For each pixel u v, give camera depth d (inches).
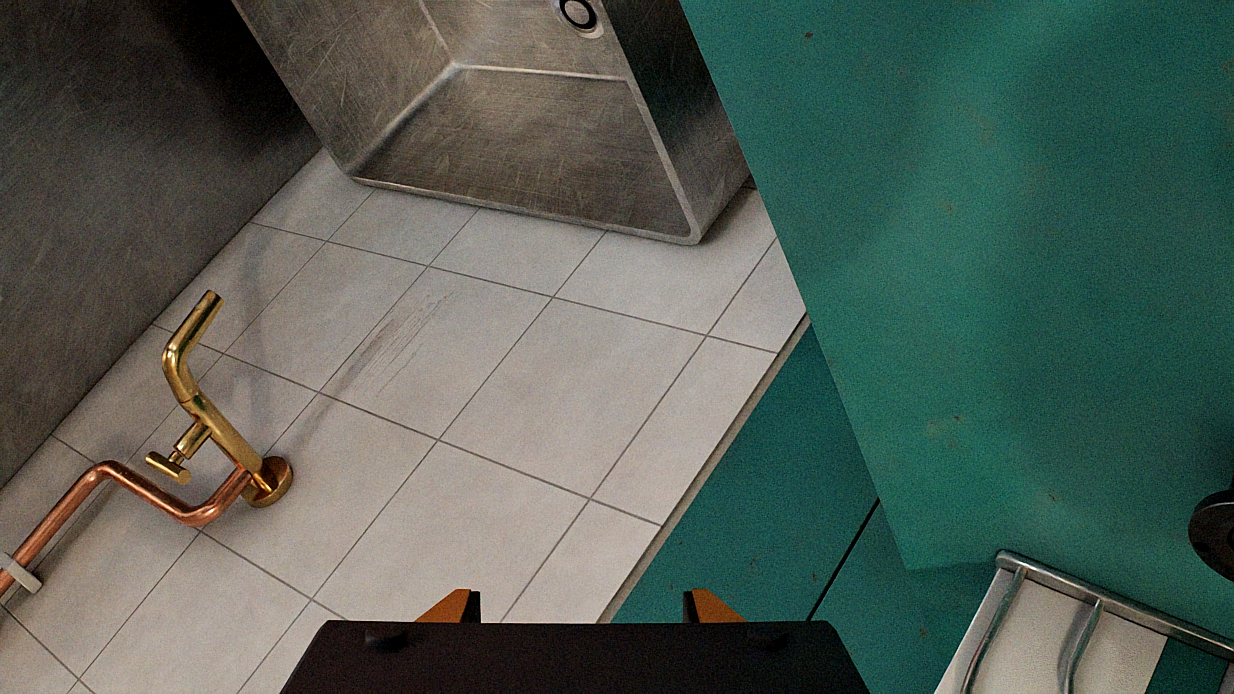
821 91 12.41
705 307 45.08
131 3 54.85
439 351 49.19
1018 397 14.41
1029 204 11.84
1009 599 16.88
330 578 42.48
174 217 59.48
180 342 42.42
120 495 50.71
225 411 51.99
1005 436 15.20
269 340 54.51
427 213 56.85
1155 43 9.46
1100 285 12.08
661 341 44.69
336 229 59.06
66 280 55.43
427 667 6.34
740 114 13.48
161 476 50.51
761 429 39.51
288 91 63.23
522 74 61.61
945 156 12.06
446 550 41.38
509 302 49.71
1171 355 12.19
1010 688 16.32
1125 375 12.89
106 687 42.74
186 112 58.67
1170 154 10.25
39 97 52.28
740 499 37.82
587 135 55.18
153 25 56.07
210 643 42.39
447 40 63.55
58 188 54.08
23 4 50.57
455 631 6.90
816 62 12.12
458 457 44.41
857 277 14.53
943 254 13.25
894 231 13.45
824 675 6.23
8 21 50.20
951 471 16.63
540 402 44.83
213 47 59.01
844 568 34.59
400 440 46.28
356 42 59.58
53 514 48.69
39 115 52.49
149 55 56.29
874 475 18.02
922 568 19.45
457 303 51.00
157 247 59.07
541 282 49.84
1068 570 16.77
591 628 6.97
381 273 54.78
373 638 6.59
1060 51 10.16
